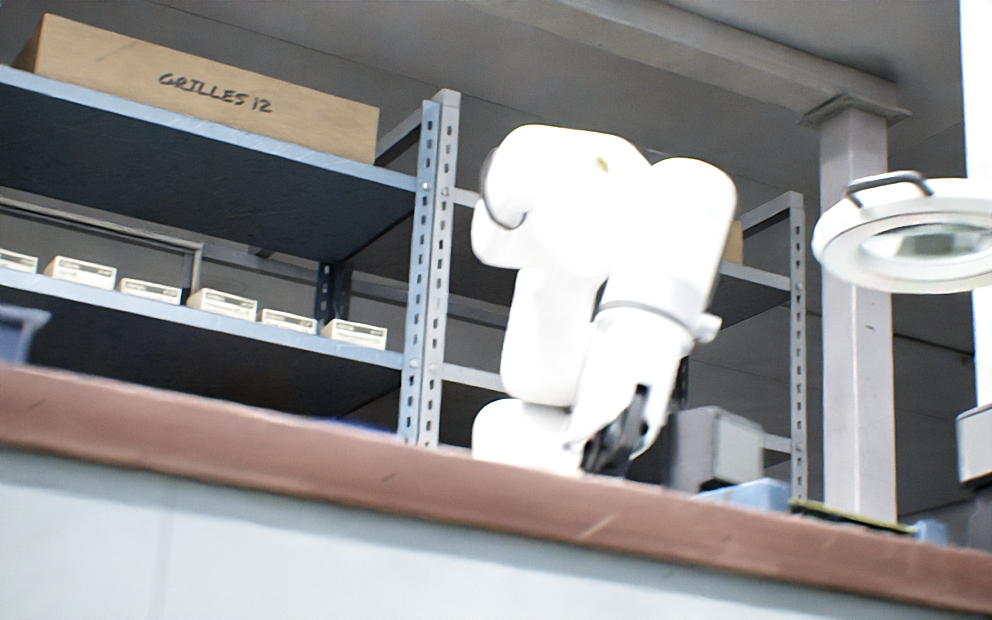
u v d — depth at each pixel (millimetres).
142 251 4813
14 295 2738
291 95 3059
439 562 804
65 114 2884
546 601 826
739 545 876
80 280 2818
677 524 861
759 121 3832
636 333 1270
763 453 3381
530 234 1732
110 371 3102
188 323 2822
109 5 3499
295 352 2936
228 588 750
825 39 3467
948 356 5280
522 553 827
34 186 3185
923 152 3935
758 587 889
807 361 5402
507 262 1753
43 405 721
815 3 3336
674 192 1328
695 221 1320
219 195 3176
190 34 3596
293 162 3017
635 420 1246
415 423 2974
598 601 840
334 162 3042
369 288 4097
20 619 704
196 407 754
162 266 4918
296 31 3558
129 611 726
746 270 3438
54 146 3010
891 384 3390
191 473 745
